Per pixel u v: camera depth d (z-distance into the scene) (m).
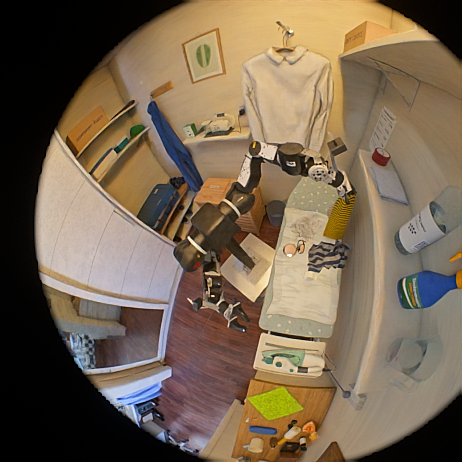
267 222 1.872
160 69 0.380
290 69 0.424
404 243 0.268
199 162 1.376
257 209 1.558
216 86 0.635
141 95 0.530
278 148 0.411
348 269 0.864
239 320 1.326
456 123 0.107
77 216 0.284
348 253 0.928
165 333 1.126
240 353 1.140
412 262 0.281
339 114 0.729
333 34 0.246
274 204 1.758
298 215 0.883
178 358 1.012
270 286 0.698
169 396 0.620
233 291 1.479
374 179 0.406
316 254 0.754
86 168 0.418
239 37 0.309
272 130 0.783
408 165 0.367
